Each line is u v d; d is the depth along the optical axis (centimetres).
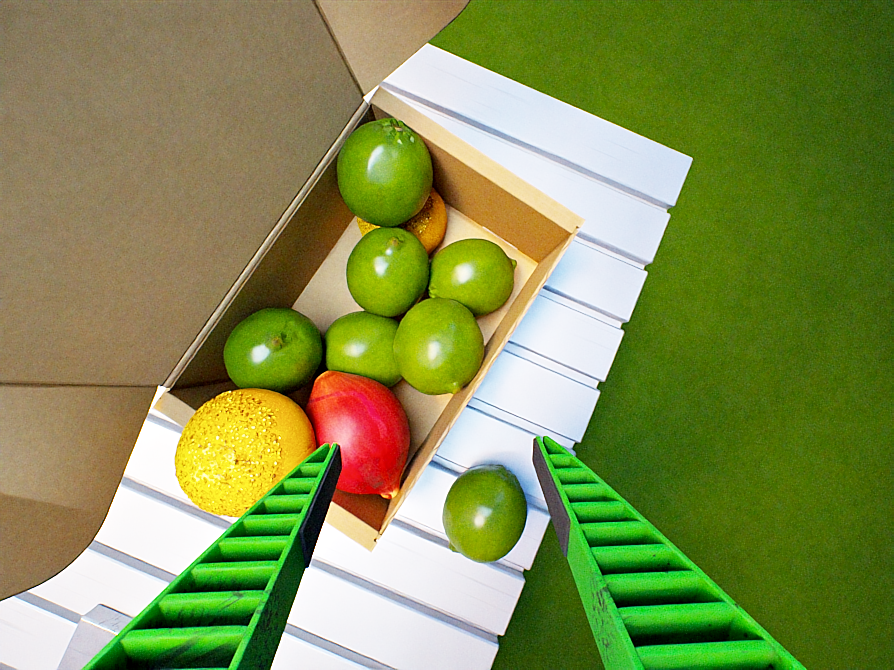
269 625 9.1
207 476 19.8
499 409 33.4
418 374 24.5
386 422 23.9
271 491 12.6
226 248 21.9
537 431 34.4
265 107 19.3
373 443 23.1
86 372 18.9
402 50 22.7
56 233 14.9
